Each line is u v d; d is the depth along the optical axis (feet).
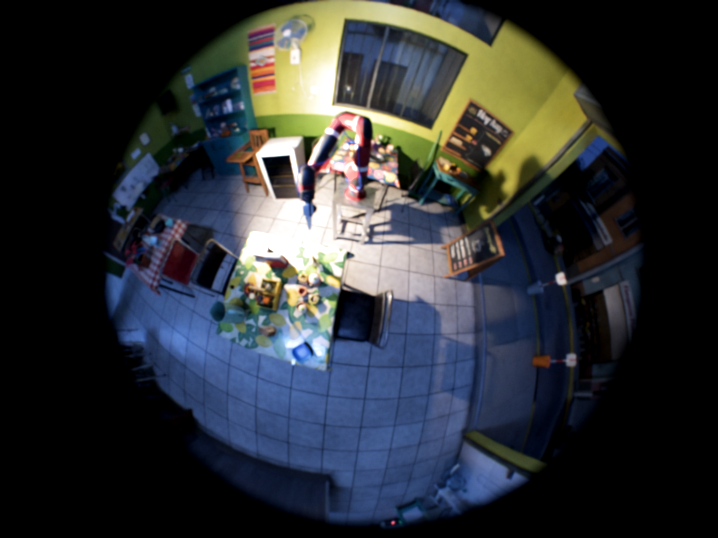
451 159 6.393
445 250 7.301
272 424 2.499
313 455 2.203
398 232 7.061
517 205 4.835
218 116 3.427
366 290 5.554
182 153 3.549
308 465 1.865
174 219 2.302
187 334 2.727
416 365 4.667
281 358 2.107
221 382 2.575
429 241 7.287
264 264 2.769
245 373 3.129
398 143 6.192
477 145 5.180
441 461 2.459
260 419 2.446
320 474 1.688
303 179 1.989
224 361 3.012
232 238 5.008
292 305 2.596
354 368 4.250
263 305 2.413
